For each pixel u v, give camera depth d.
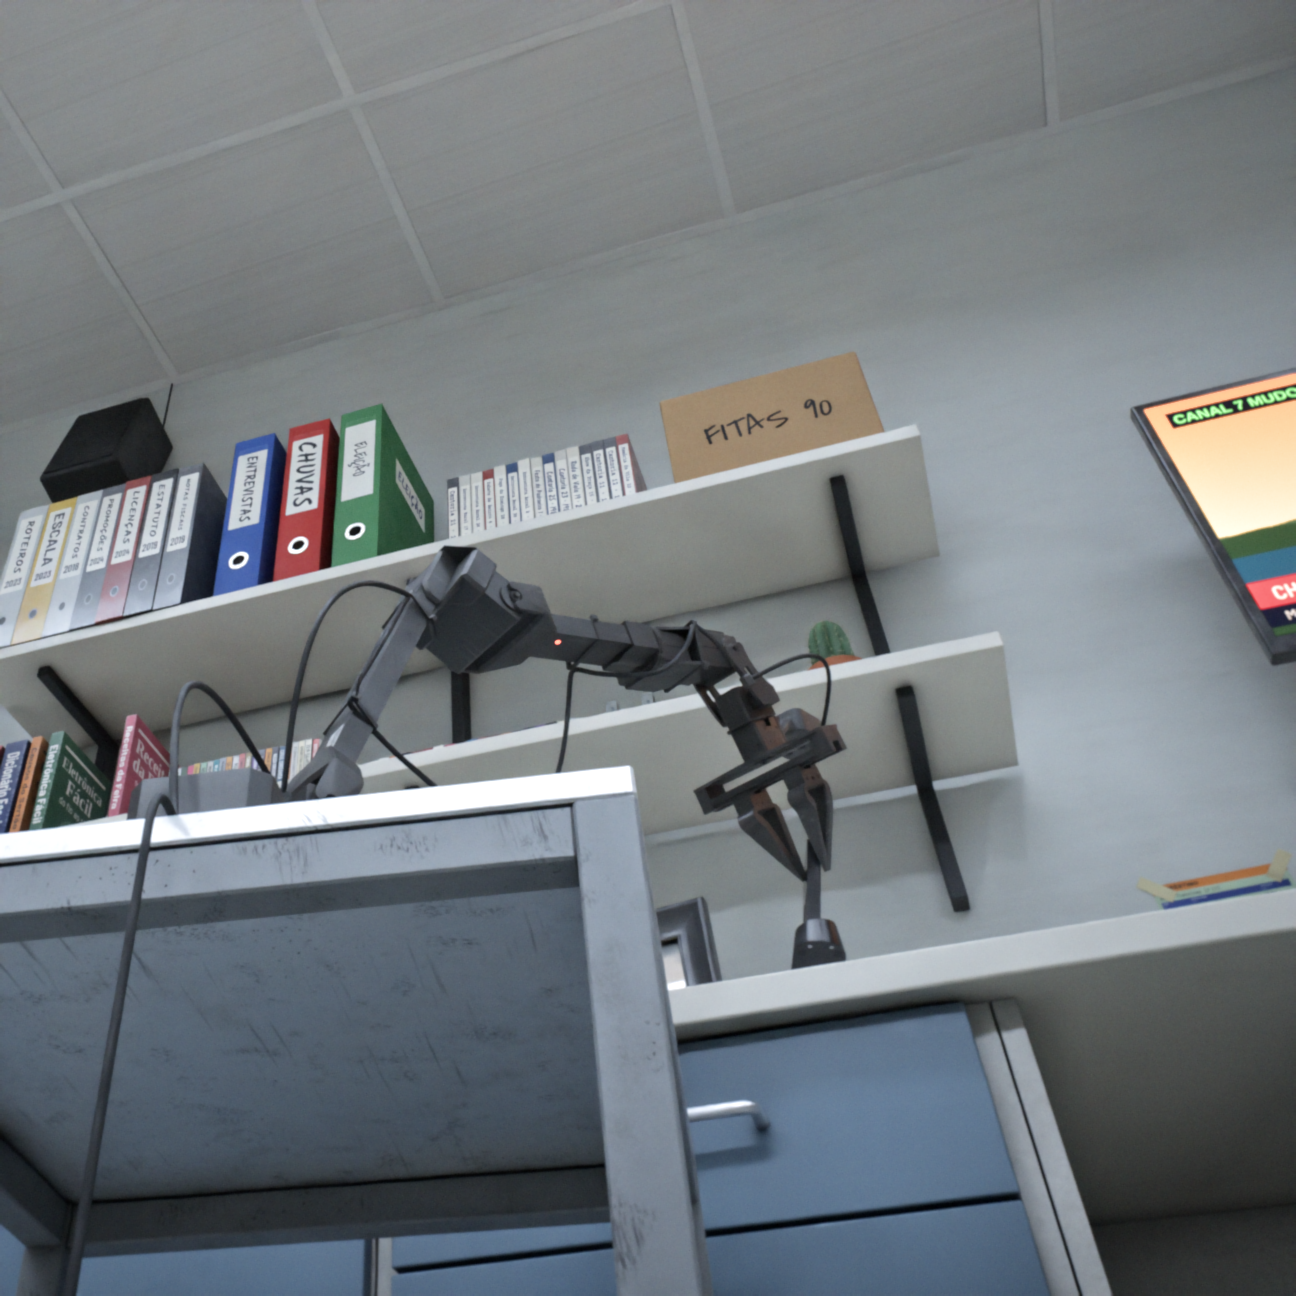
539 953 0.739
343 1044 0.812
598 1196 0.919
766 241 2.729
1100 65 2.566
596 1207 0.914
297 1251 1.081
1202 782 1.692
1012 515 2.067
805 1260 0.960
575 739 1.728
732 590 2.086
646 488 2.224
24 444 3.123
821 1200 0.983
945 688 1.658
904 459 1.904
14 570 2.340
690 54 2.548
